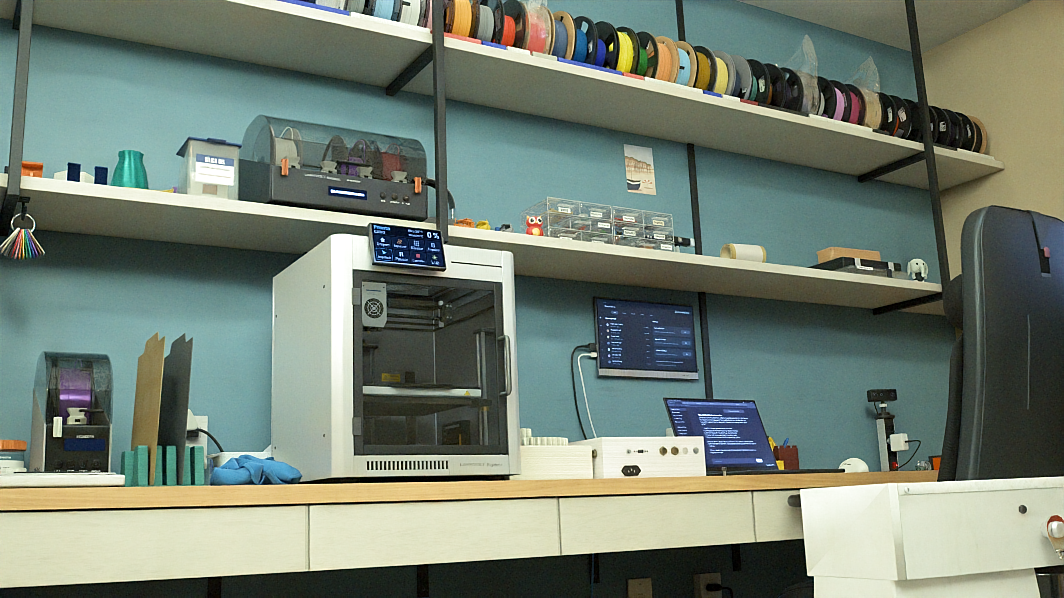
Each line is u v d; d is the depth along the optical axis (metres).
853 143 3.293
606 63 2.864
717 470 2.560
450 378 2.290
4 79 2.240
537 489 1.978
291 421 2.036
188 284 2.361
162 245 2.347
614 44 2.816
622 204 3.060
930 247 3.763
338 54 2.519
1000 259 2.072
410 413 2.177
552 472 2.124
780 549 3.111
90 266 2.258
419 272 1.968
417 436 2.307
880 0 3.524
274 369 2.160
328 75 2.636
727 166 3.312
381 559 1.799
